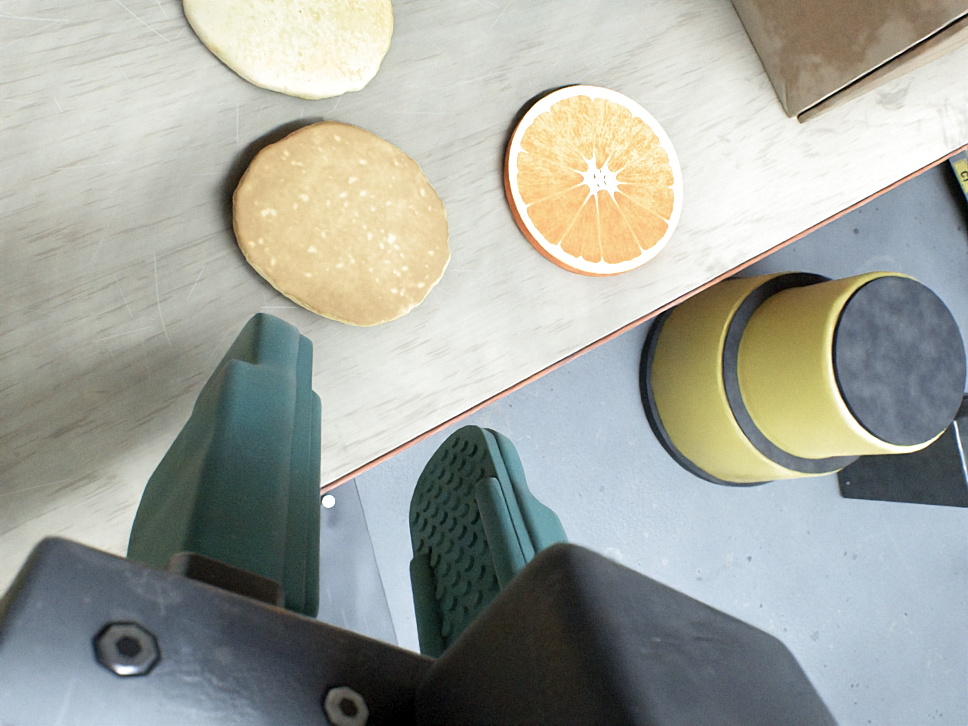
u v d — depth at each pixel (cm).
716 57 31.5
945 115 35.9
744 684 5.7
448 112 27.2
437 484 15.6
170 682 5.1
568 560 5.6
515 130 27.5
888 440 106.6
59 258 22.5
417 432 25.8
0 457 21.6
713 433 126.9
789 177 32.3
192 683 5.2
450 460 15.4
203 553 7.5
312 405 11.5
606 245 28.3
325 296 24.1
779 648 6.7
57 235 22.6
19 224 22.3
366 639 6.7
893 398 107.6
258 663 5.7
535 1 28.8
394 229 24.9
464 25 27.7
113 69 23.5
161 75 24.0
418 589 13.6
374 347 25.5
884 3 26.5
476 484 13.7
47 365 22.2
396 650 6.8
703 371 124.7
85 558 5.4
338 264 24.3
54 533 21.8
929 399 110.0
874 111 34.3
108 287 22.9
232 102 24.7
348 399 25.1
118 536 22.4
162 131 23.9
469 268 27.0
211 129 24.4
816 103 33.2
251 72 24.2
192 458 9.8
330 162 24.2
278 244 23.6
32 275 22.3
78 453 22.3
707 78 31.3
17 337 22.0
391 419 25.5
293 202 23.8
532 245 27.8
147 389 23.0
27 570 5.1
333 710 5.7
